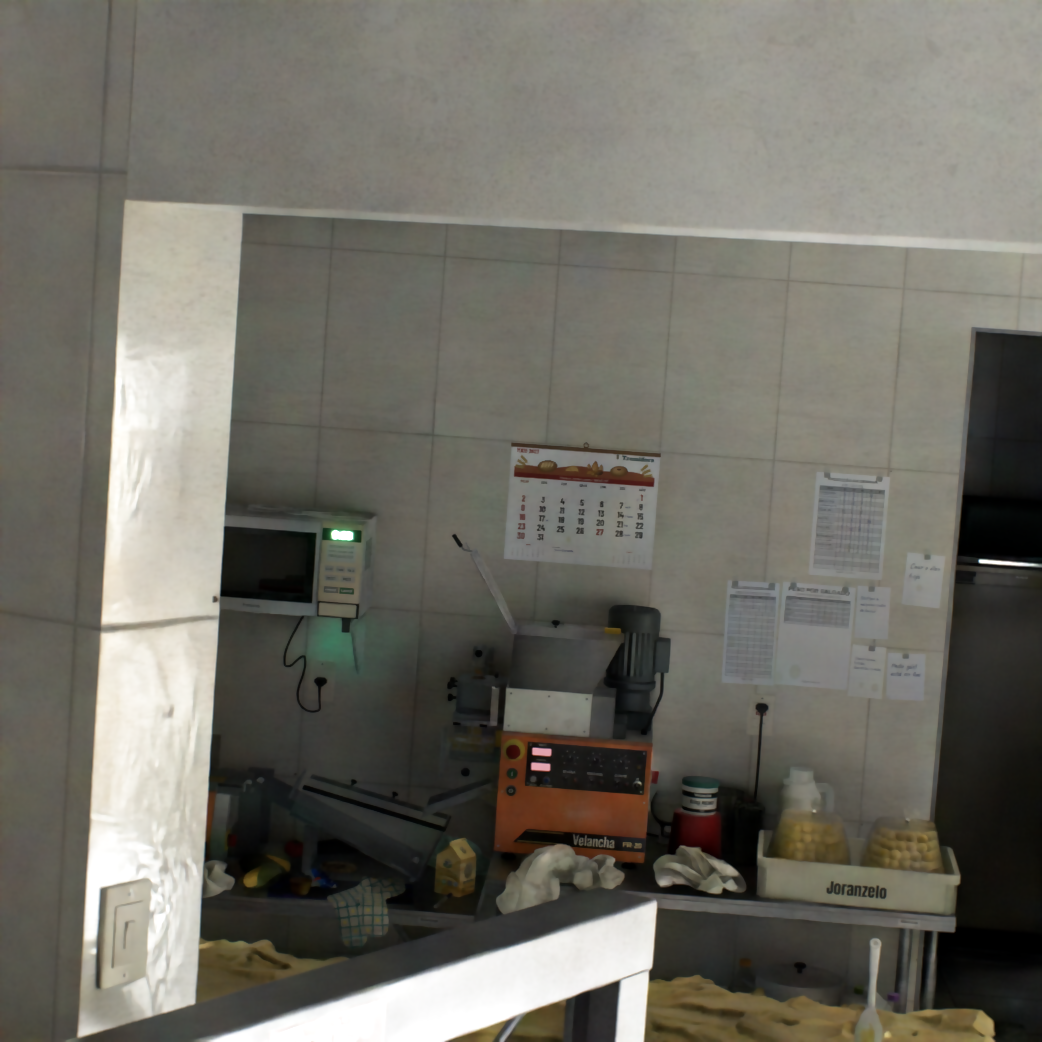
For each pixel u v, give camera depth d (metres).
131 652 2.848
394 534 7.173
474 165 2.491
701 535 7.126
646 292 7.078
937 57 2.205
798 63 2.283
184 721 2.937
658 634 6.975
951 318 7.039
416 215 2.547
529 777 6.722
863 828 7.172
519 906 6.491
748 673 7.149
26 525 2.863
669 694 7.169
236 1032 1.867
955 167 2.198
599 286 7.083
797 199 2.288
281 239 7.120
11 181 2.859
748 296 7.063
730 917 7.213
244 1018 1.893
